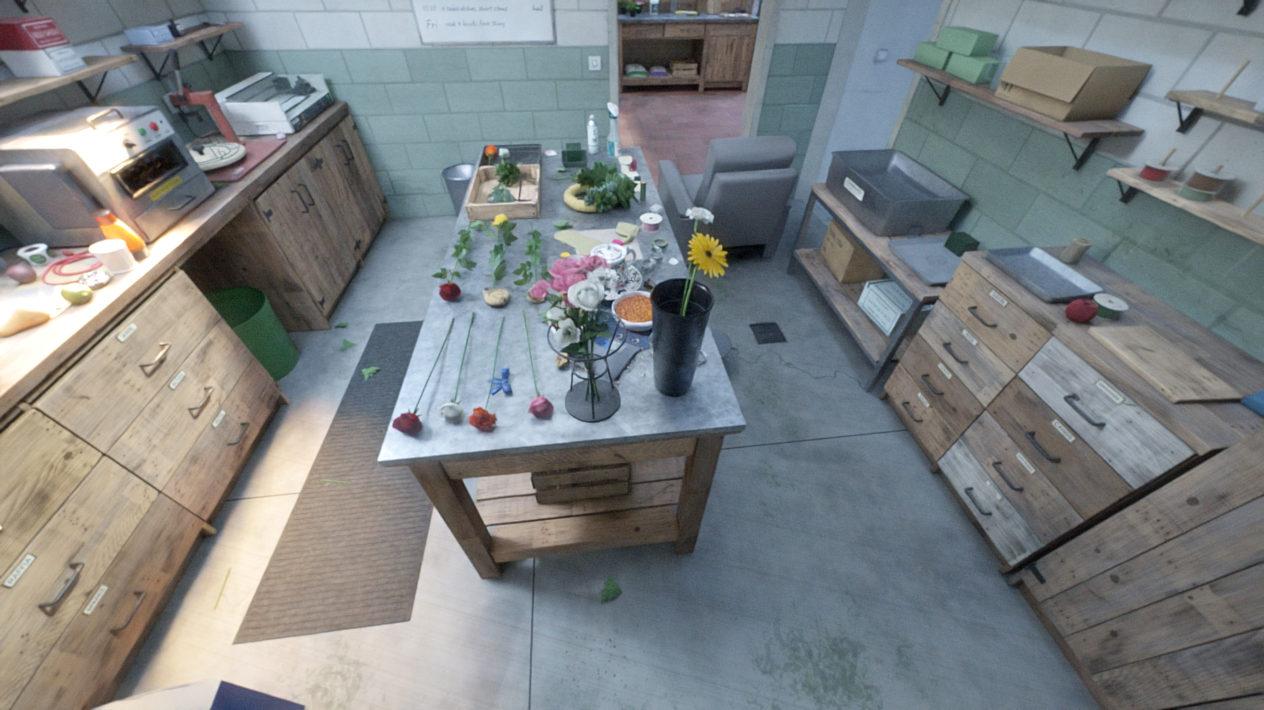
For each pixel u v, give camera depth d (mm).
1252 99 1302
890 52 3346
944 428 1923
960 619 1617
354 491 1948
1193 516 1135
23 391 1217
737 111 6046
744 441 2166
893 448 2146
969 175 2260
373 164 3440
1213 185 1320
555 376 1238
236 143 2413
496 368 1258
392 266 3233
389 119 3241
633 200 2036
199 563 1729
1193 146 1435
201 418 1761
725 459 2092
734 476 2028
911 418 2118
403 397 1178
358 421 2221
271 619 1590
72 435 1324
